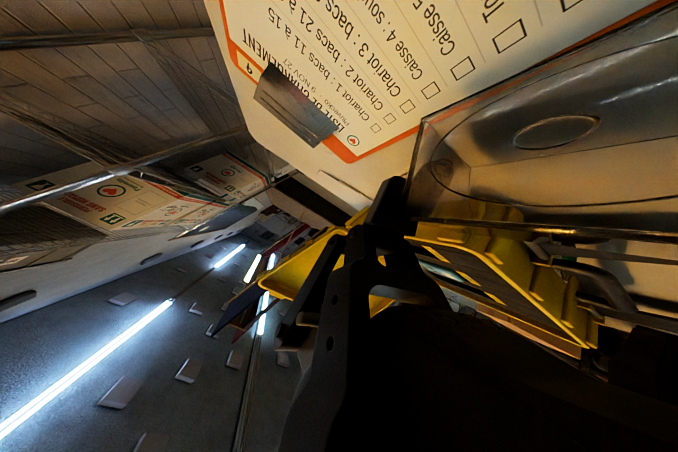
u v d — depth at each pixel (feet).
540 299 0.502
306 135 0.701
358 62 0.391
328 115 0.602
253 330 12.517
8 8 1.139
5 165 1.913
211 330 10.254
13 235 1.614
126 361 6.841
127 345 7.365
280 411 8.285
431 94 0.371
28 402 4.807
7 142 1.747
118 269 8.453
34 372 5.347
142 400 6.071
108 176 1.247
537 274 0.525
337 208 9.844
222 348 9.745
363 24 0.326
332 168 1.003
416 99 0.397
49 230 1.874
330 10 0.333
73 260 4.877
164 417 5.979
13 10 1.154
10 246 1.526
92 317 7.625
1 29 1.190
